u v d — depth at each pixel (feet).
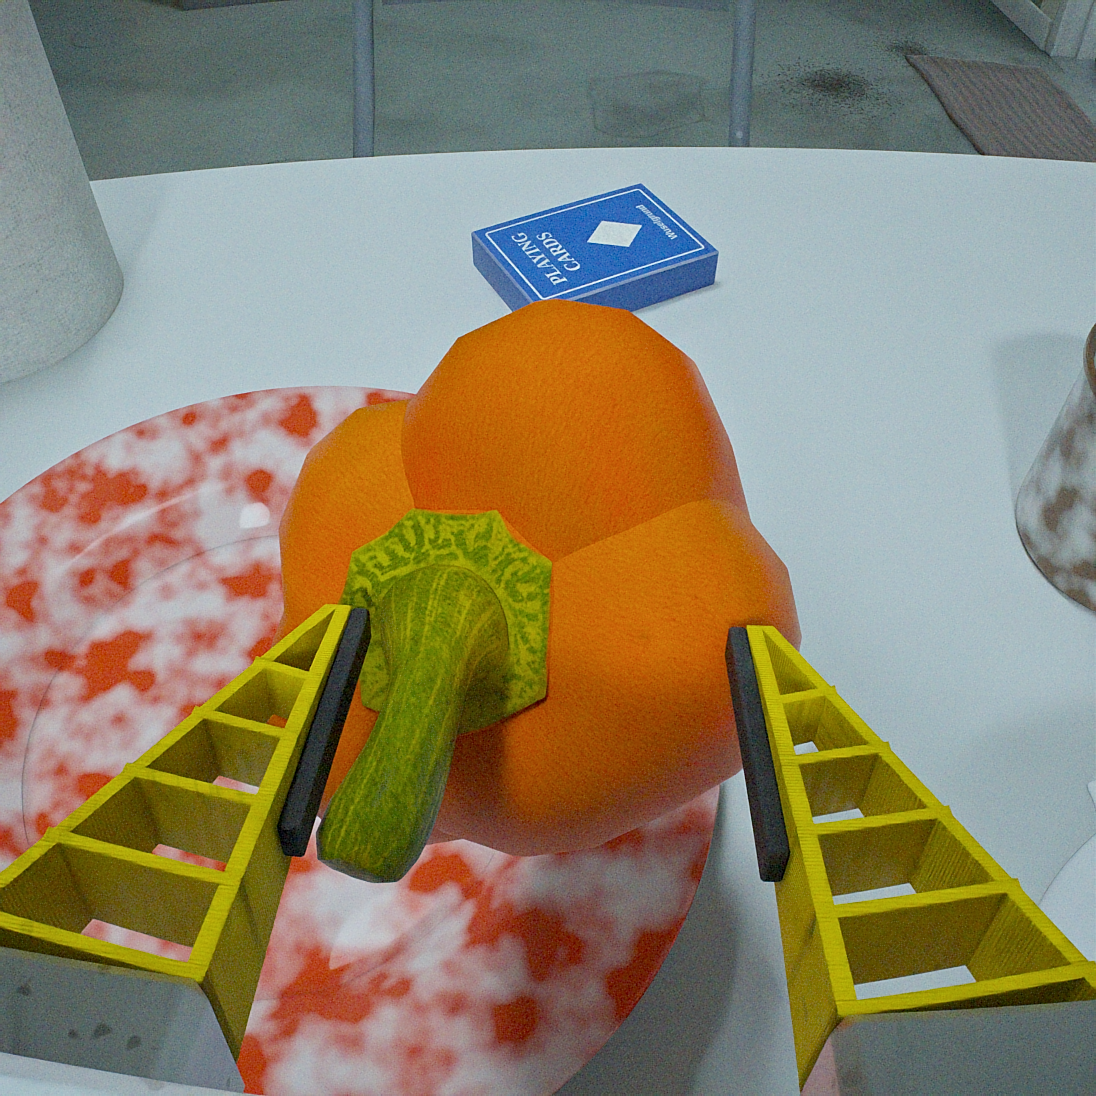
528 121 6.489
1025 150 6.411
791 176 1.618
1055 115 6.825
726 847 0.866
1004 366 1.303
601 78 6.949
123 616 1.004
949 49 7.587
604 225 1.400
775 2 8.097
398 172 1.617
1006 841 0.859
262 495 1.075
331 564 0.389
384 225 1.510
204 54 7.400
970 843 0.241
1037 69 7.361
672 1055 0.744
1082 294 1.422
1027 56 7.612
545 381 0.337
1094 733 0.931
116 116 6.727
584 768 0.351
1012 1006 0.191
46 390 1.268
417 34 7.518
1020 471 1.172
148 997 0.184
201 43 7.558
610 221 1.407
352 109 6.643
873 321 1.360
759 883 0.843
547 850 0.383
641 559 0.346
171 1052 0.175
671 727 0.345
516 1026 0.697
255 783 0.290
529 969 0.730
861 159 1.666
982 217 1.555
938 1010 0.197
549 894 0.775
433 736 0.287
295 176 1.615
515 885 0.791
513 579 0.358
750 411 1.236
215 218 1.535
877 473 1.168
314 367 1.290
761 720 0.298
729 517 0.383
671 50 7.312
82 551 1.008
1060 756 0.916
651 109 6.624
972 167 1.667
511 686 0.364
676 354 0.372
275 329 1.343
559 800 0.355
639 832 0.803
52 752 0.897
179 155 6.282
